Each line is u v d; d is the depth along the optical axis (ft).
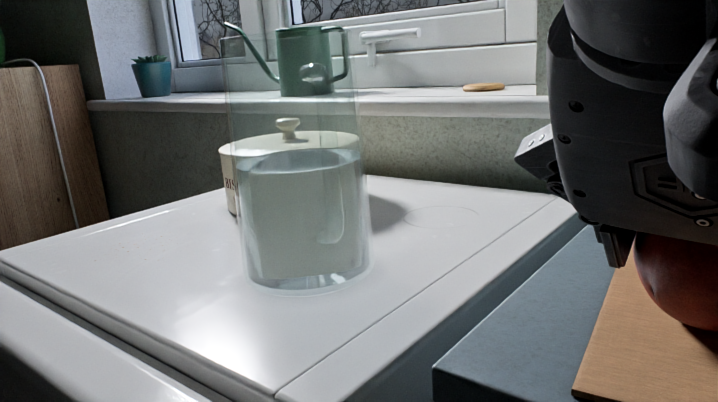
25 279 1.643
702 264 0.802
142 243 1.822
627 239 0.932
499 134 2.311
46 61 4.910
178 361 1.135
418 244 1.626
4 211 4.116
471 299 1.258
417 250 1.577
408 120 2.586
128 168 4.448
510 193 2.109
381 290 1.328
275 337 1.139
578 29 0.512
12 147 4.109
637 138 0.592
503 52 2.746
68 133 4.414
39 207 4.306
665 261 0.845
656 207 0.679
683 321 0.867
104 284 1.492
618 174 0.663
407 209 1.995
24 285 1.664
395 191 2.265
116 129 4.410
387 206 2.052
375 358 1.033
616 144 0.619
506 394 0.801
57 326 1.290
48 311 1.387
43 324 1.305
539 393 0.792
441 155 2.520
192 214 2.136
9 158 4.101
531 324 0.987
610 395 0.756
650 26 0.433
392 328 1.141
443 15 2.981
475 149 2.401
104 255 1.729
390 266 1.474
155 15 4.561
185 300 1.352
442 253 1.540
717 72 0.354
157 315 1.280
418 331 1.121
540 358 0.879
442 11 2.971
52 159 4.341
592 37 0.495
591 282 1.140
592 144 0.642
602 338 0.901
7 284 1.685
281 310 1.260
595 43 0.497
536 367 0.856
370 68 3.295
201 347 1.120
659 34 0.435
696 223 0.667
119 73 4.456
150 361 1.180
